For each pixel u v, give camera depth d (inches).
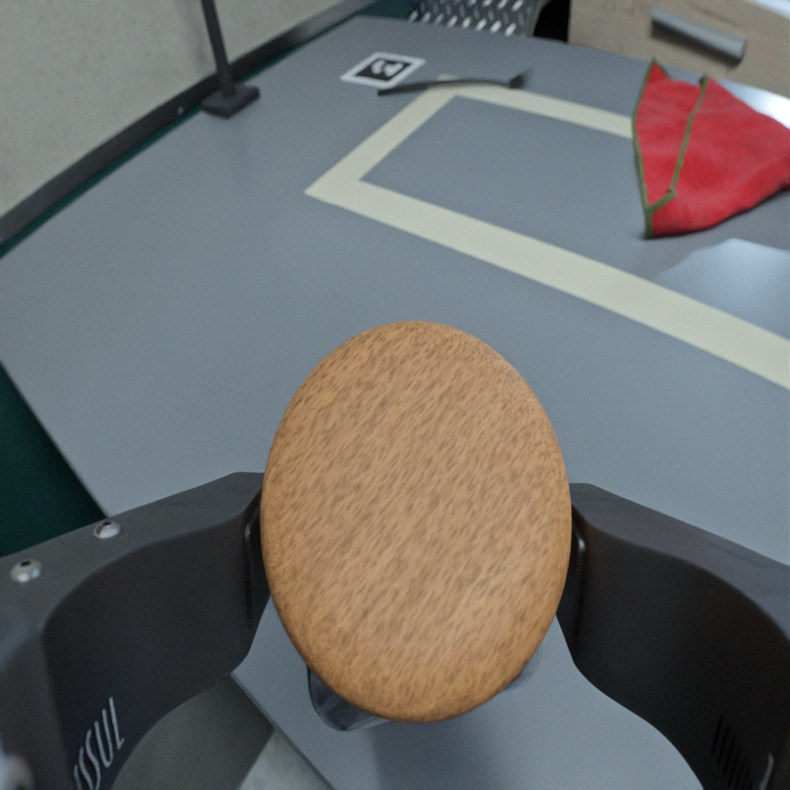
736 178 15.10
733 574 2.33
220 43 22.80
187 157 21.64
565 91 21.31
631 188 16.08
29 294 16.70
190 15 25.73
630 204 15.52
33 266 17.89
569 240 14.68
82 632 2.11
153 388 12.92
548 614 2.88
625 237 14.50
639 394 11.00
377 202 17.18
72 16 20.69
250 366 12.98
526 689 7.77
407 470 3.13
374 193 17.58
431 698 2.70
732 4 27.13
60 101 21.56
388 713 2.73
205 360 13.33
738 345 11.50
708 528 8.93
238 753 35.52
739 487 9.32
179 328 14.30
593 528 2.96
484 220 15.79
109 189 20.92
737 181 14.95
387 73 24.78
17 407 24.02
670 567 2.57
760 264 13.20
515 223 15.51
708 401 10.65
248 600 3.15
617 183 16.34
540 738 7.32
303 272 15.22
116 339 14.38
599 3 35.36
